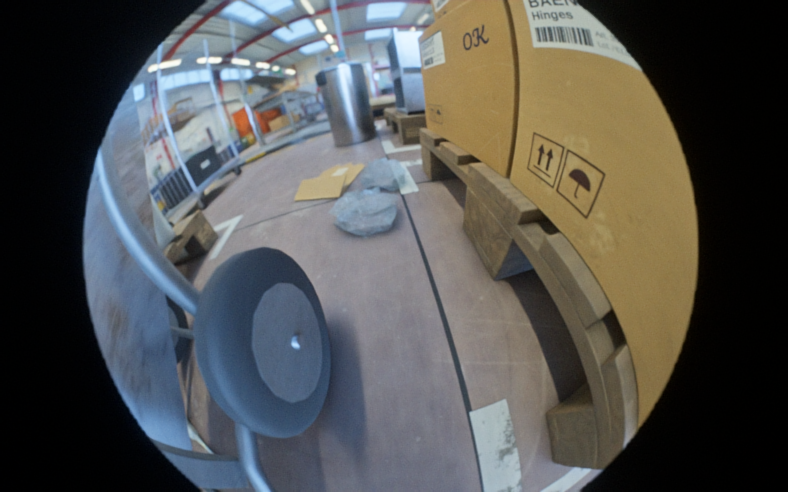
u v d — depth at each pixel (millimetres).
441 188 504
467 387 181
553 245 139
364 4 3259
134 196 55
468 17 110
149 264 52
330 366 225
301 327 176
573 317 111
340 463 121
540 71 87
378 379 207
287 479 85
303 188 602
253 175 1118
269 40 4299
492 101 188
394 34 474
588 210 103
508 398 155
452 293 281
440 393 183
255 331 109
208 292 86
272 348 121
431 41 239
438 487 85
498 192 218
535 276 269
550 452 69
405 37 490
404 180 565
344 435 153
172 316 212
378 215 453
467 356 210
